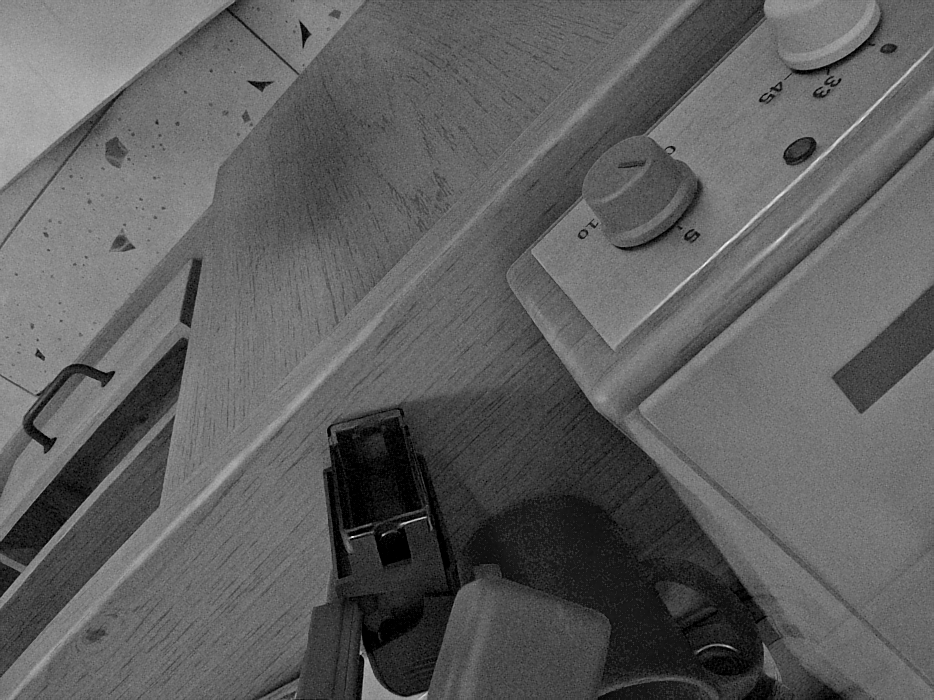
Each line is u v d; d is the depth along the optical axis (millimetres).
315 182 504
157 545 304
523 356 297
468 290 278
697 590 351
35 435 822
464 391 299
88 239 1001
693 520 365
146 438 519
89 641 320
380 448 304
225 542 310
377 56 593
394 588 253
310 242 433
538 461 326
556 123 261
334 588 266
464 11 483
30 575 541
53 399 930
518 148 271
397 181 385
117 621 318
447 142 365
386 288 284
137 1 282
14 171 301
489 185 271
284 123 717
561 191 267
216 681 348
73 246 1001
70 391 930
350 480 300
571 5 352
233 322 450
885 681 472
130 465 515
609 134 260
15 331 1038
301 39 939
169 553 306
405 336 281
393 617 262
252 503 303
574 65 309
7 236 974
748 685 295
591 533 316
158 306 853
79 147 943
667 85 256
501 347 293
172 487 360
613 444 330
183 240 870
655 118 261
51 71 287
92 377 805
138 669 334
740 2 247
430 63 469
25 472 862
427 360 289
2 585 907
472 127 352
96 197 977
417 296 274
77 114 297
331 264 384
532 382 305
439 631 264
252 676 351
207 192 1005
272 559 320
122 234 1007
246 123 973
